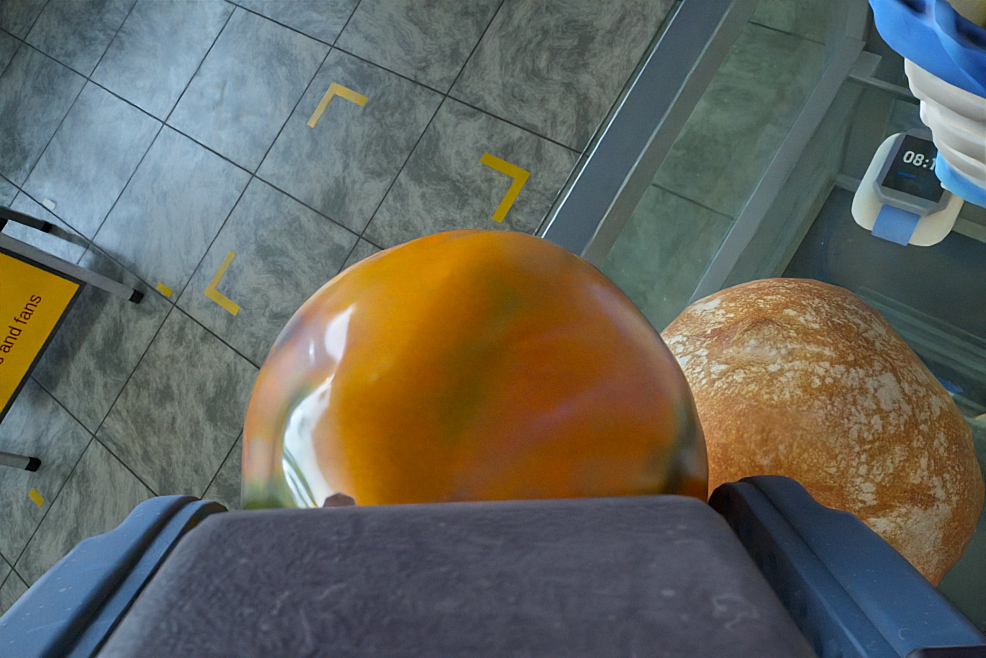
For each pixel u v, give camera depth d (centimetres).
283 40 169.8
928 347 63.1
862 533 9.1
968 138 18.1
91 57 193.6
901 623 7.3
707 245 122.9
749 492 10.3
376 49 159.1
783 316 19.9
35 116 196.1
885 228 43.9
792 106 123.3
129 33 190.4
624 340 10.4
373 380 8.8
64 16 202.1
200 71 177.3
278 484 8.8
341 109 158.6
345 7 165.3
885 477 17.6
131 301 164.2
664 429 10.0
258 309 153.7
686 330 21.8
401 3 159.7
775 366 19.0
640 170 29.6
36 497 163.4
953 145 18.8
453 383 8.8
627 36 137.8
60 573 8.7
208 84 175.3
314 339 10.0
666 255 125.0
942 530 17.9
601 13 141.0
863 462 17.6
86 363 167.7
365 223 149.1
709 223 123.6
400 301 9.9
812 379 18.5
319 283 149.7
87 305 172.1
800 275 68.3
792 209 49.5
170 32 184.7
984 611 57.3
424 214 144.5
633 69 135.7
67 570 8.8
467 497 8.0
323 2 168.1
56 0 205.2
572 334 9.9
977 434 60.3
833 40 51.1
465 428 8.5
